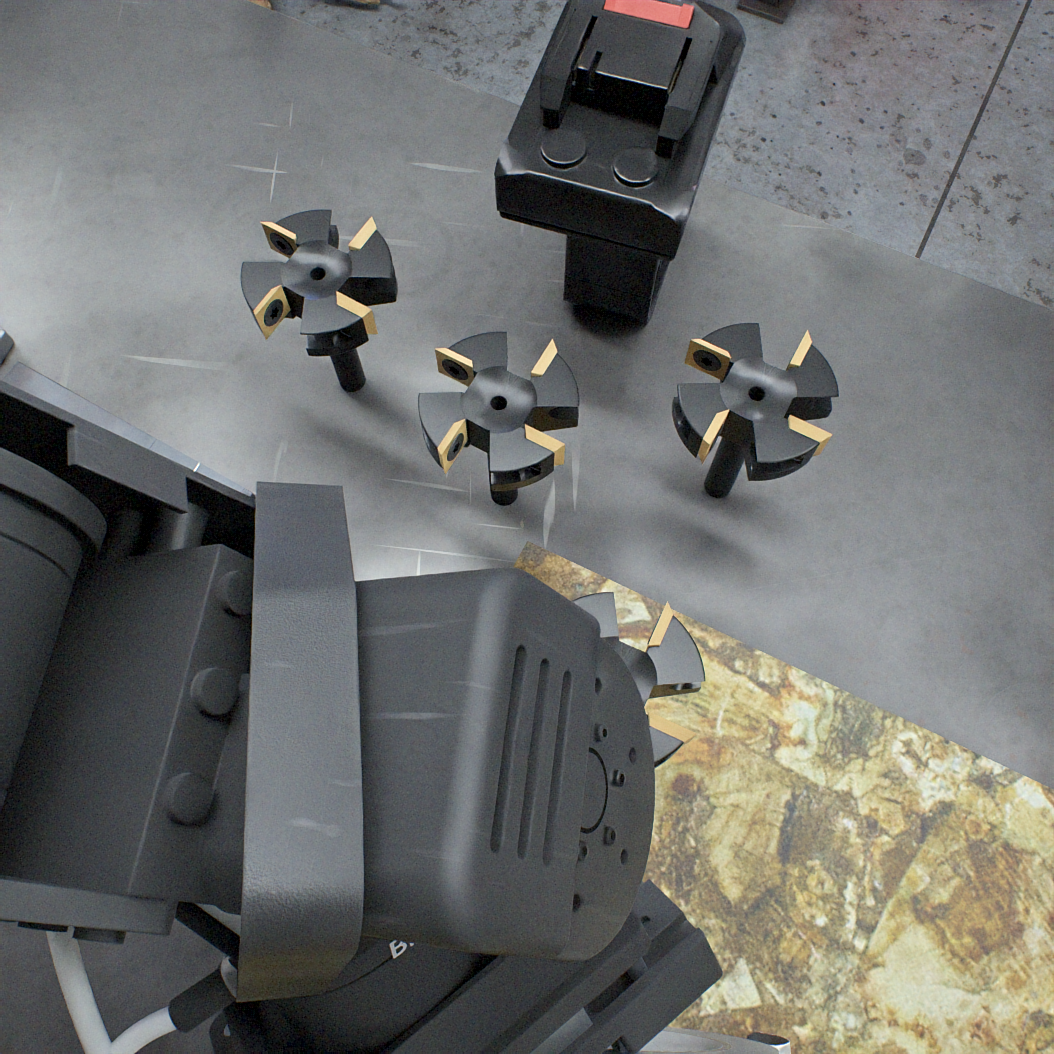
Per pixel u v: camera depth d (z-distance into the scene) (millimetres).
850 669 417
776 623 425
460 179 519
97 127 534
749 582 432
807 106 1714
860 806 394
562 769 153
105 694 166
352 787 137
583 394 469
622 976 253
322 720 141
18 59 554
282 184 519
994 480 450
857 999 367
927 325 482
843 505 446
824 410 379
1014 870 384
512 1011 229
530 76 1745
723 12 401
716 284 493
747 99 1721
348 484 452
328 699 143
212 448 459
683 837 389
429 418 366
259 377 474
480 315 486
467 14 1804
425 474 453
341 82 546
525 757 145
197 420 465
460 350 378
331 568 159
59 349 481
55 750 167
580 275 449
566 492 449
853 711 408
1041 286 1567
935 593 430
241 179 520
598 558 437
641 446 458
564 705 157
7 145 530
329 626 150
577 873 169
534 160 376
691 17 383
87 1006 231
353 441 460
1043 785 396
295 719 140
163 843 150
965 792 395
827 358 476
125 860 147
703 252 500
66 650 177
